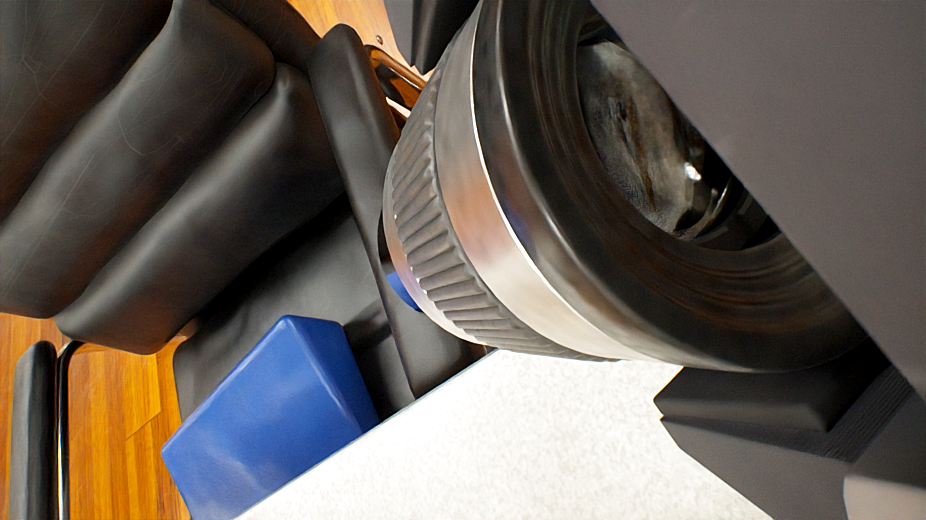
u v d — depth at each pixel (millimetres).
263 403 586
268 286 751
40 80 481
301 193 643
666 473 241
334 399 554
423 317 390
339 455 345
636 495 246
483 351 379
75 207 598
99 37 468
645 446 248
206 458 616
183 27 503
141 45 496
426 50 68
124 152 566
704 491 231
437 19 63
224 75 537
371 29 1497
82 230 620
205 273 705
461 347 372
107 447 1755
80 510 1760
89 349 842
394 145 460
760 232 50
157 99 535
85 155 563
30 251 627
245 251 695
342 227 700
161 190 612
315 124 603
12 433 709
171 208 644
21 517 648
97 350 857
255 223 660
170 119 551
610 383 263
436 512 299
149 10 475
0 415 2258
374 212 438
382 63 614
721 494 228
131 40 482
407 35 69
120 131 551
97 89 509
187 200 636
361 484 330
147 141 563
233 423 601
